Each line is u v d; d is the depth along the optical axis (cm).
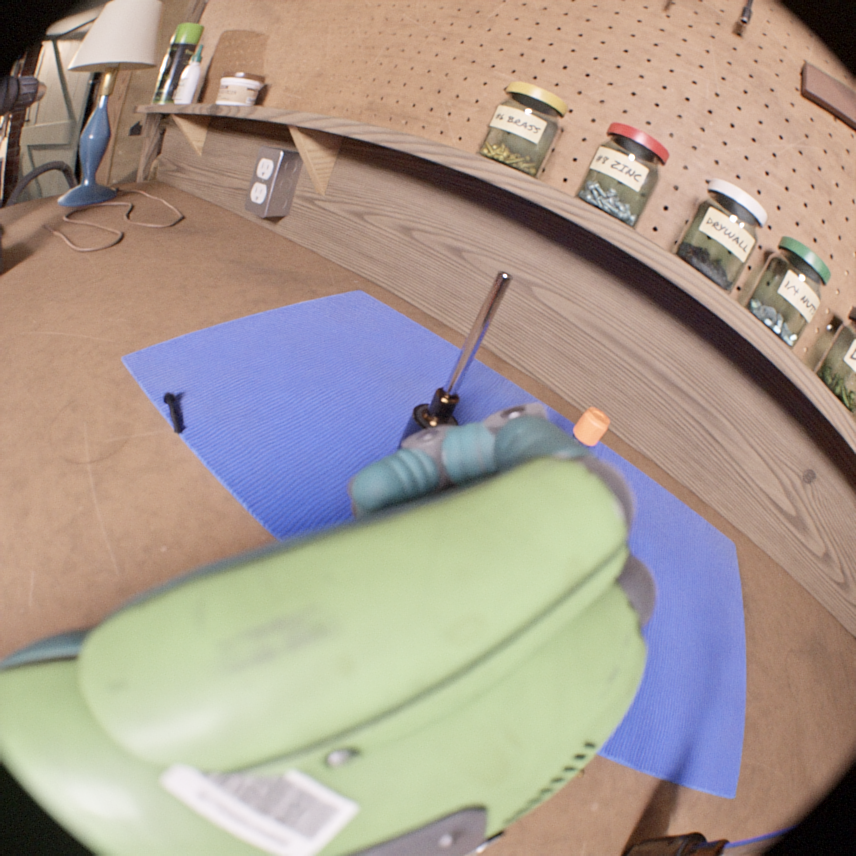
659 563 26.3
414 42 31.7
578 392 41.4
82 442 16.5
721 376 32.4
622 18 20.5
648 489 34.2
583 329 38.5
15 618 8.2
